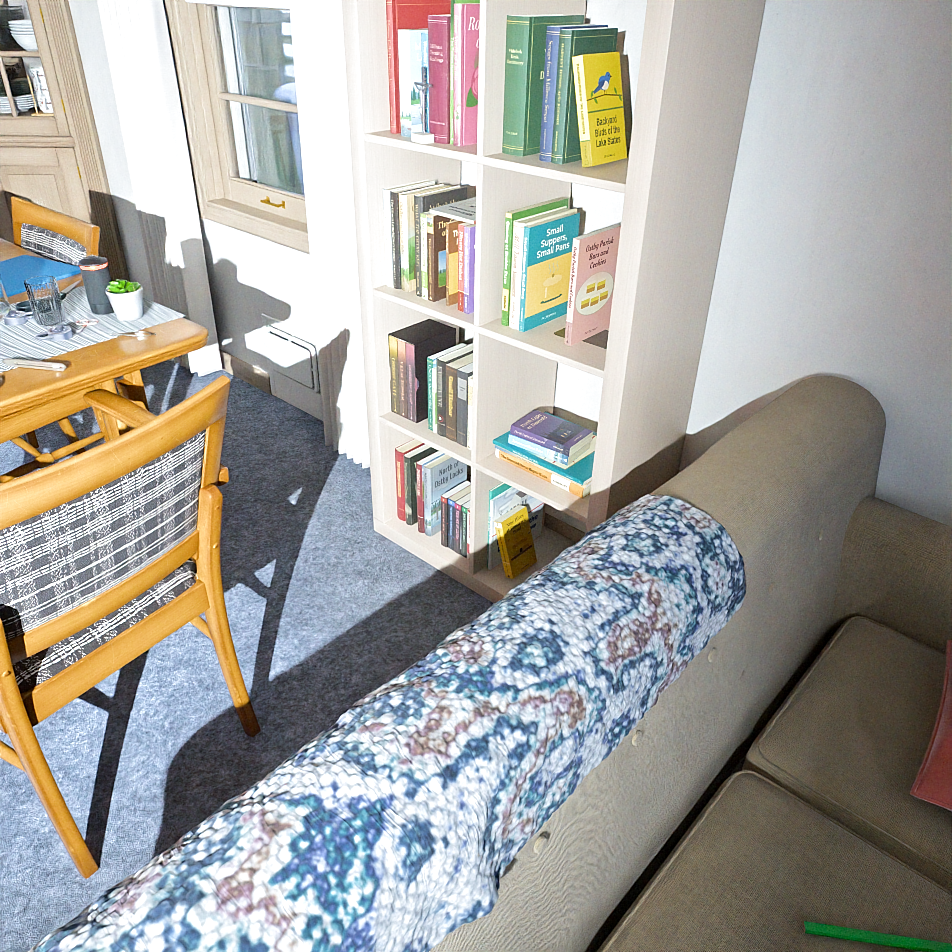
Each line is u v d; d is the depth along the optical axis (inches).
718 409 72.42
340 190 87.30
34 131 129.67
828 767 47.88
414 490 91.09
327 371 103.77
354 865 27.48
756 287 65.52
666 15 48.76
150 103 107.50
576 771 35.27
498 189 65.60
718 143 58.80
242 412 120.38
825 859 42.87
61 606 49.61
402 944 28.50
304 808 28.62
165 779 65.73
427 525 90.76
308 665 76.82
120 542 50.54
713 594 42.63
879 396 62.22
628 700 37.51
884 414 59.97
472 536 83.04
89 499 46.26
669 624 39.62
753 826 44.46
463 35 62.02
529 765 32.67
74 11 121.47
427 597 85.52
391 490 92.20
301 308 111.30
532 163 60.71
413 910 28.49
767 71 58.54
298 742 69.14
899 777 47.34
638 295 58.36
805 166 59.32
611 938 39.61
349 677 75.61
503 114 62.62
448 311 73.37
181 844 28.31
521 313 68.78
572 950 40.51
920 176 54.56
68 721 70.58
